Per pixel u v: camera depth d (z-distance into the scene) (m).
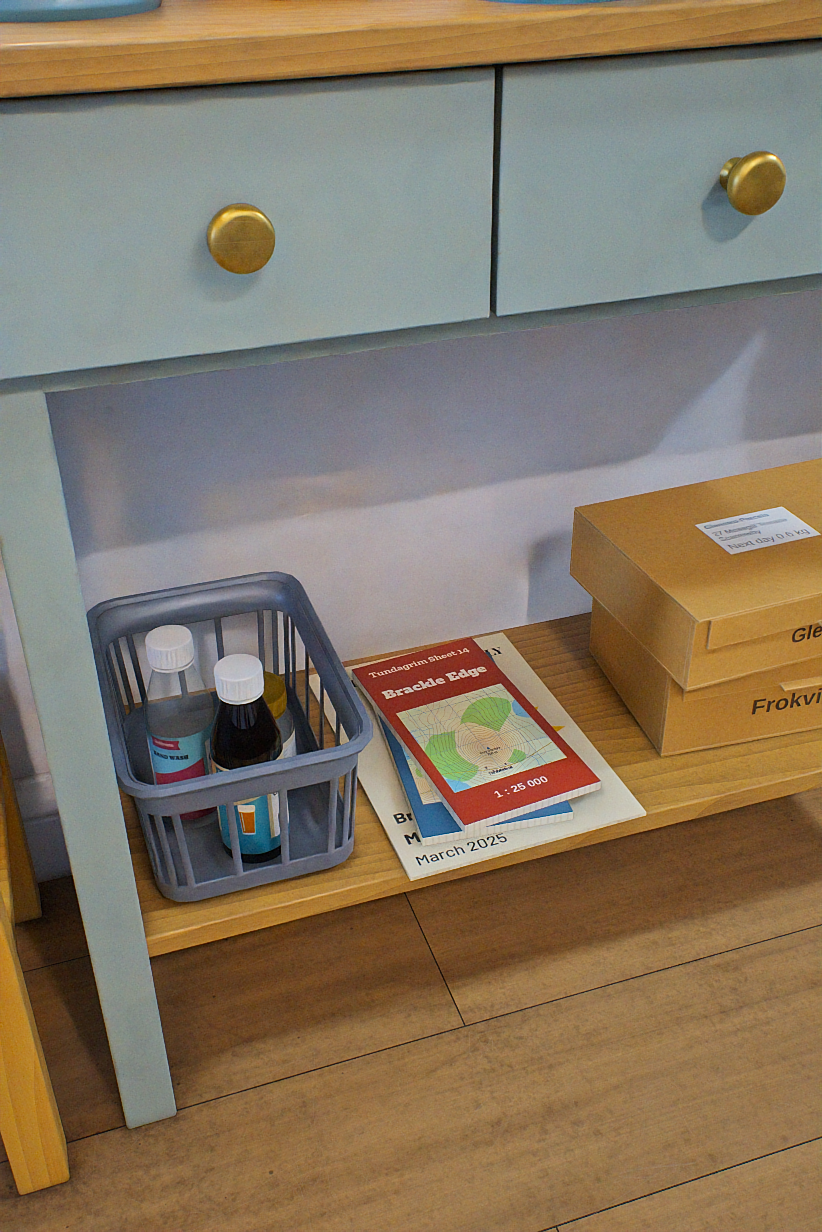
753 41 0.658
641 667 1.079
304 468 1.107
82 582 1.095
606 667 1.163
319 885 0.944
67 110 0.582
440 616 1.242
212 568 1.130
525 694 1.139
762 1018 1.079
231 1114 1.007
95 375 0.672
